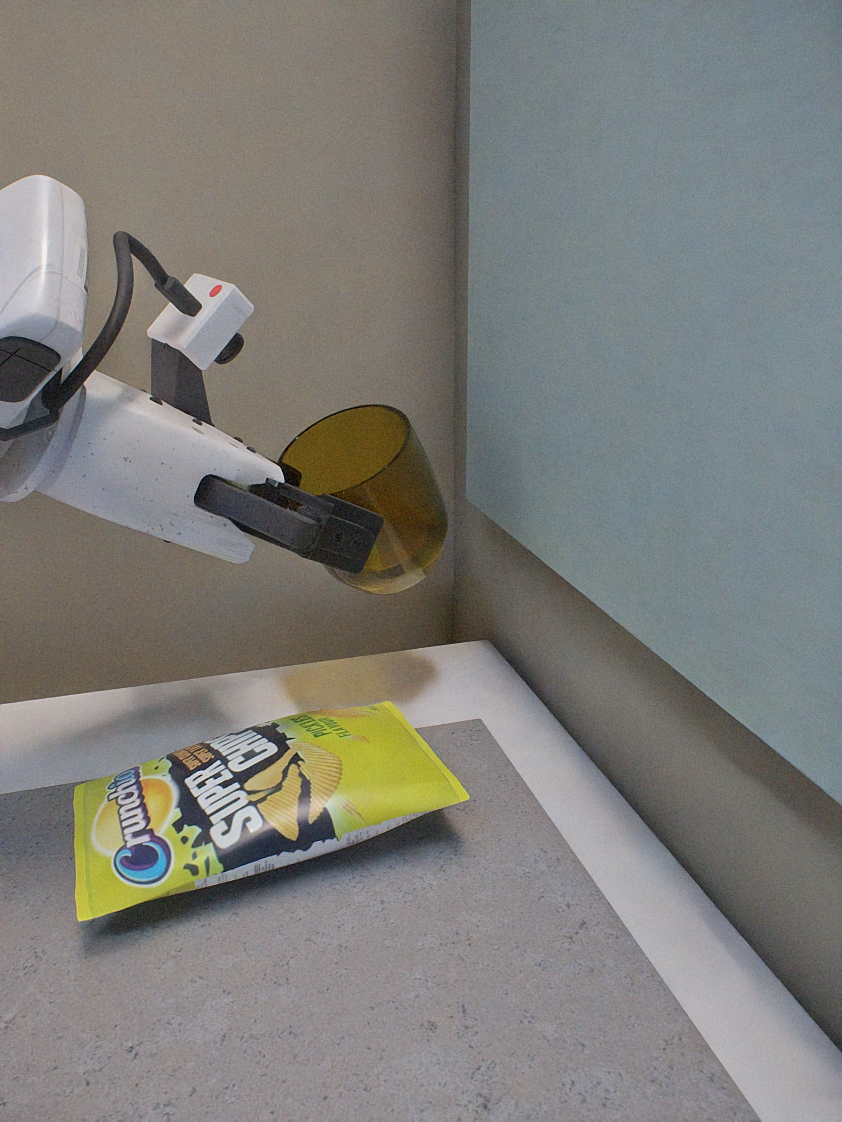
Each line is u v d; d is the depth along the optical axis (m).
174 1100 0.285
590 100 0.365
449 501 0.669
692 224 0.306
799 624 0.274
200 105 0.538
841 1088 0.289
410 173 0.585
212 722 0.509
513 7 0.427
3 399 0.297
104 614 0.623
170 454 0.353
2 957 0.342
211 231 0.562
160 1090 0.288
